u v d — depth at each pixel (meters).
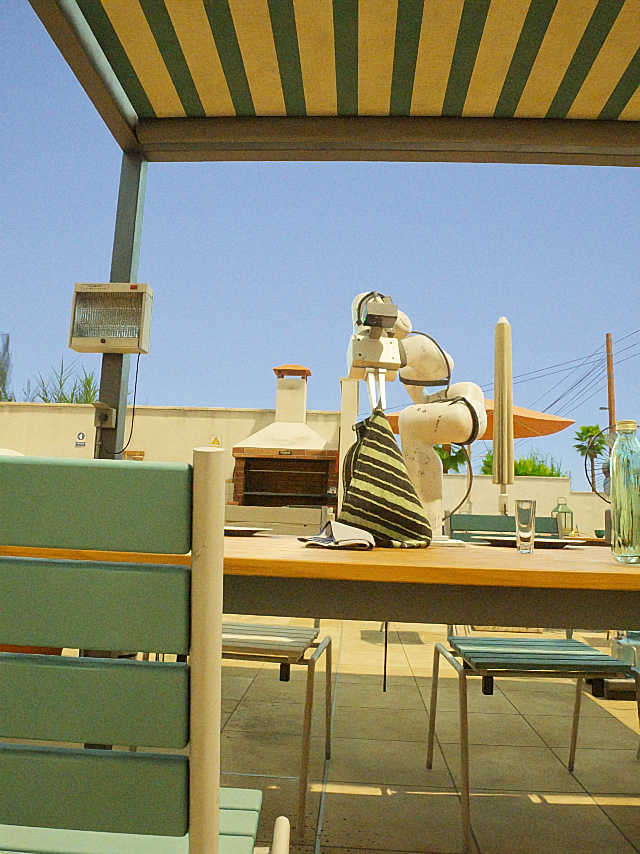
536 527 2.105
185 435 8.475
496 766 2.058
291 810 1.696
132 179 2.982
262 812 1.677
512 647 1.806
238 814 0.728
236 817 0.720
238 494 7.912
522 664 1.602
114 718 0.392
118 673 0.389
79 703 0.391
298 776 1.930
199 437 8.460
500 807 1.749
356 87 2.611
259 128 2.836
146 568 0.384
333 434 8.355
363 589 0.797
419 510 1.248
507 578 0.754
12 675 0.390
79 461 0.377
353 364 1.341
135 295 2.838
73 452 8.539
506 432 5.064
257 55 2.441
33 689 0.390
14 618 0.386
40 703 0.391
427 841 1.547
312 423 8.392
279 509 2.204
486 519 2.115
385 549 1.134
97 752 0.401
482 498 18.276
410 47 2.364
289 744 2.208
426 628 4.764
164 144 2.997
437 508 1.433
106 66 2.529
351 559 0.819
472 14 2.183
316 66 2.493
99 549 0.382
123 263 2.925
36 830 0.660
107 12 2.231
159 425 8.516
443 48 2.360
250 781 1.877
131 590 0.384
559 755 2.167
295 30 2.302
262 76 2.564
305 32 2.310
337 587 0.800
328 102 2.718
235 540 1.265
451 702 2.804
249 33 2.324
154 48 2.415
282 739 2.256
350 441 6.267
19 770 0.396
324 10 2.199
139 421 8.541
